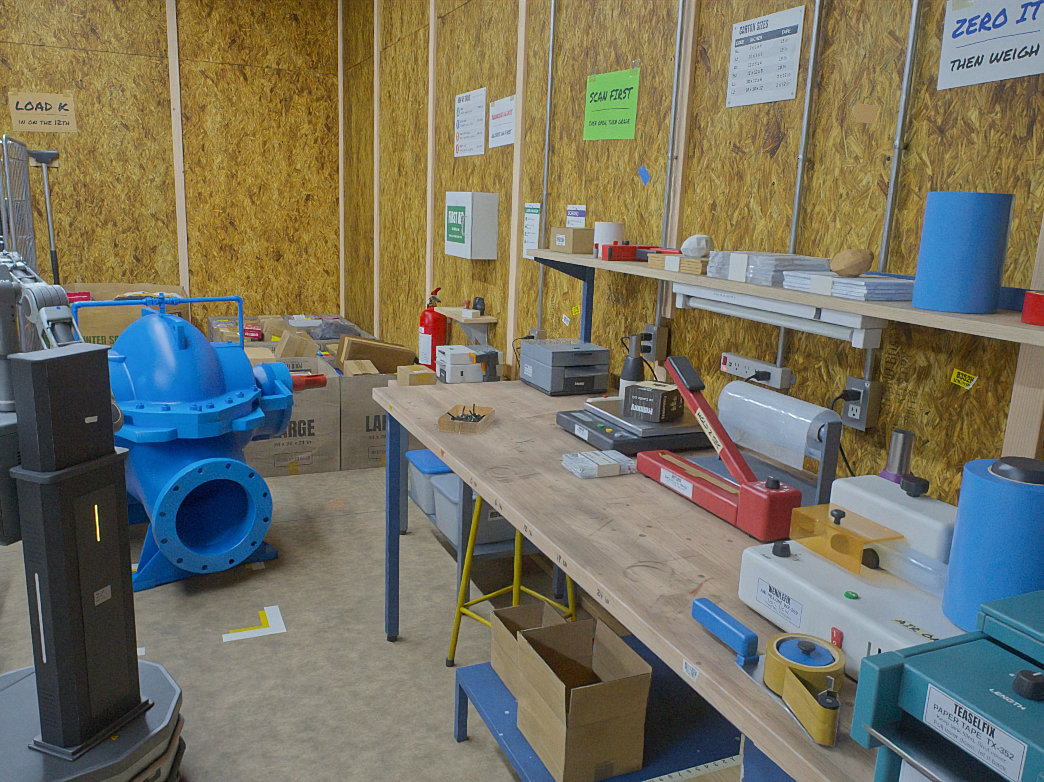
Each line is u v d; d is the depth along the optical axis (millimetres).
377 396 2725
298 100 6666
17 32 5840
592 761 1928
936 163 1742
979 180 1655
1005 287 1521
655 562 1501
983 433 1678
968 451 1711
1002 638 868
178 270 6587
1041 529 1005
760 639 1246
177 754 2166
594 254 2517
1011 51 1578
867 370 1904
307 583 3371
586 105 3073
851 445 1997
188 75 6319
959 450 1730
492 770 2308
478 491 1916
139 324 3436
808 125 2040
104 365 1877
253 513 3308
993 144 1624
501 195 3846
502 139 3794
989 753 744
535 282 3562
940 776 760
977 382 1684
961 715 769
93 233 6296
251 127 6572
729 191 2358
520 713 2114
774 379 2178
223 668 2747
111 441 1920
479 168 4075
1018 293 1499
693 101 2487
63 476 1786
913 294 1510
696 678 1166
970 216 1399
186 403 3307
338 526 3963
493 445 2181
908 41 1756
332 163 6875
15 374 1745
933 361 1775
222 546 3295
